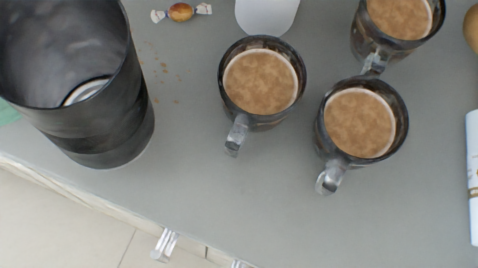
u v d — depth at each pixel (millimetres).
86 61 507
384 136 484
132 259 1379
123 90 375
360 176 543
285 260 517
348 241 526
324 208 532
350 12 589
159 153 536
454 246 531
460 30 591
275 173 538
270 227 524
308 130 552
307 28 580
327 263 519
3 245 1368
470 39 553
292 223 527
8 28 387
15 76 419
